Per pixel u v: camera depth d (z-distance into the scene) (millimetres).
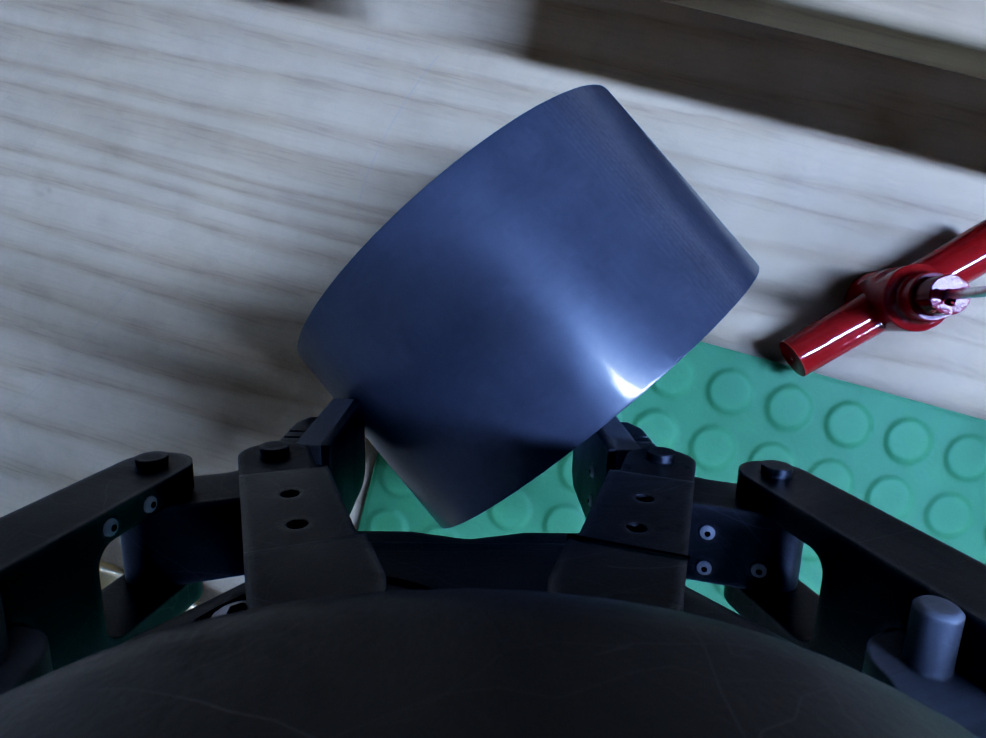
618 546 63
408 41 237
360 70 239
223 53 244
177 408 253
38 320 257
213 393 252
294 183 244
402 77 238
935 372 225
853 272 226
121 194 251
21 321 258
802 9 163
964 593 69
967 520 223
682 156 230
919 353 225
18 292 258
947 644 65
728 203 229
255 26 242
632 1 229
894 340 226
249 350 249
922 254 223
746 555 103
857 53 222
